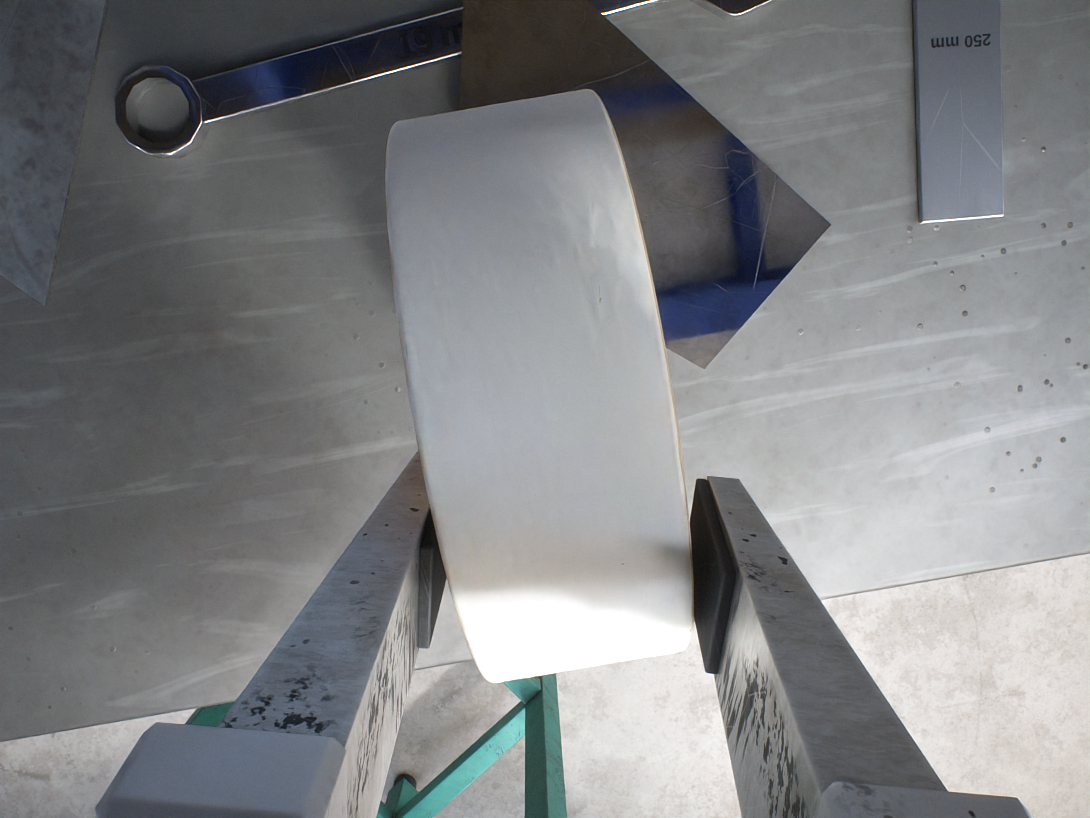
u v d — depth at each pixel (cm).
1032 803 131.8
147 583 32.5
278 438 31.9
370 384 31.7
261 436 31.9
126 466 32.0
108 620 32.7
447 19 29.6
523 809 130.4
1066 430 32.4
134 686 33.0
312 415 31.9
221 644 32.9
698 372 31.9
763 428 32.2
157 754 7.9
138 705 33.1
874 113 30.9
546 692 114.3
